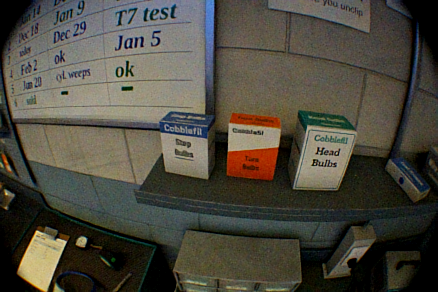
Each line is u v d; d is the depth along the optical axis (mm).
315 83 441
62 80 504
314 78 435
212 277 555
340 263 617
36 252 590
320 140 342
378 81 400
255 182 419
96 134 602
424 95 372
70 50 455
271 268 575
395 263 501
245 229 706
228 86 478
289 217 349
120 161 638
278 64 435
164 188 400
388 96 410
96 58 462
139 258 693
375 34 345
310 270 709
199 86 471
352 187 395
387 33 332
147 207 725
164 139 404
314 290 626
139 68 466
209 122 383
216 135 545
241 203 371
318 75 430
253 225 690
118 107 525
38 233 679
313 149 352
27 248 588
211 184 414
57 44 446
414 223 608
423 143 440
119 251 707
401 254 525
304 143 348
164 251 865
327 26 369
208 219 705
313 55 410
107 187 713
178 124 380
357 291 556
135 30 419
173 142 402
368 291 553
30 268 509
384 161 474
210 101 482
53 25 414
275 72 446
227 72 463
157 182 414
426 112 393
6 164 747
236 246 653
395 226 626
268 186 409
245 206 348
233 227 708
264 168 412
